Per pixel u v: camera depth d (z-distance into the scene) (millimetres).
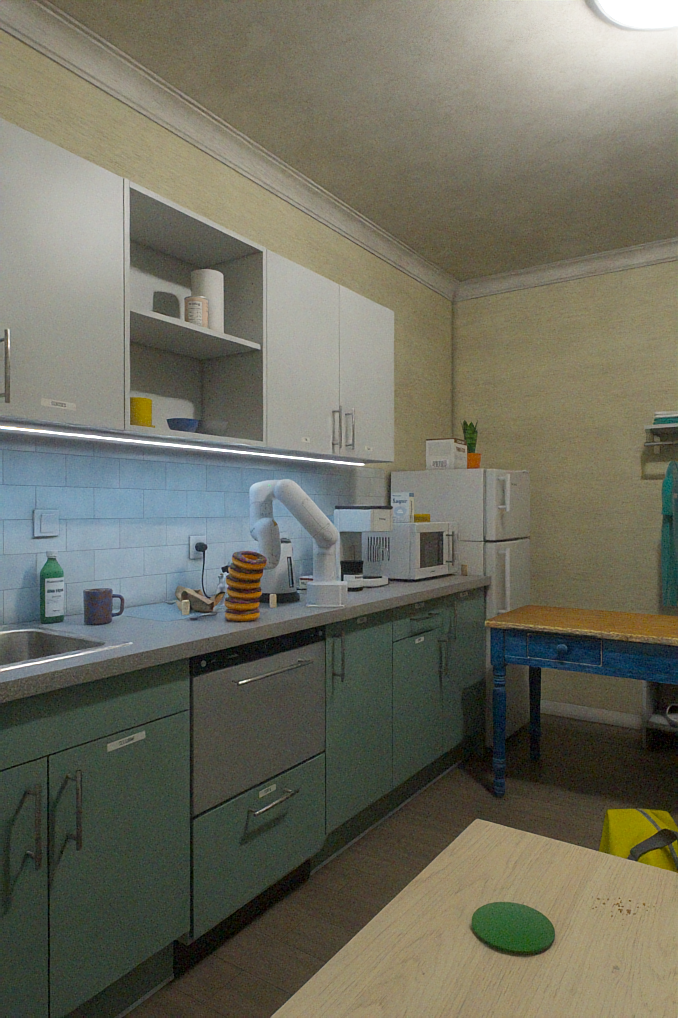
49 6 1945
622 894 875
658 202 3205
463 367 4397
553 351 4070
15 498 1952
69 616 2086
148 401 2026
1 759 1331
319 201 3135
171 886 1695
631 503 3829
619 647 2635
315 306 2615
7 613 1933
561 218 3380
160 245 2304
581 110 2467
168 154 2429
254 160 2763
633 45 2122
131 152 2295
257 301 2374
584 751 3461
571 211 3301
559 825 2649
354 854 2427
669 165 2861
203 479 2570
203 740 1778
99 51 2124
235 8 1964
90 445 2158
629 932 796
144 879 1624
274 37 2085
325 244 3240
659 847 1821
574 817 2718
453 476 3497
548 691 4100
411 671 2749
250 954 1881
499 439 4263
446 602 3022
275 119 2523
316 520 2207
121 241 1864
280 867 2049
